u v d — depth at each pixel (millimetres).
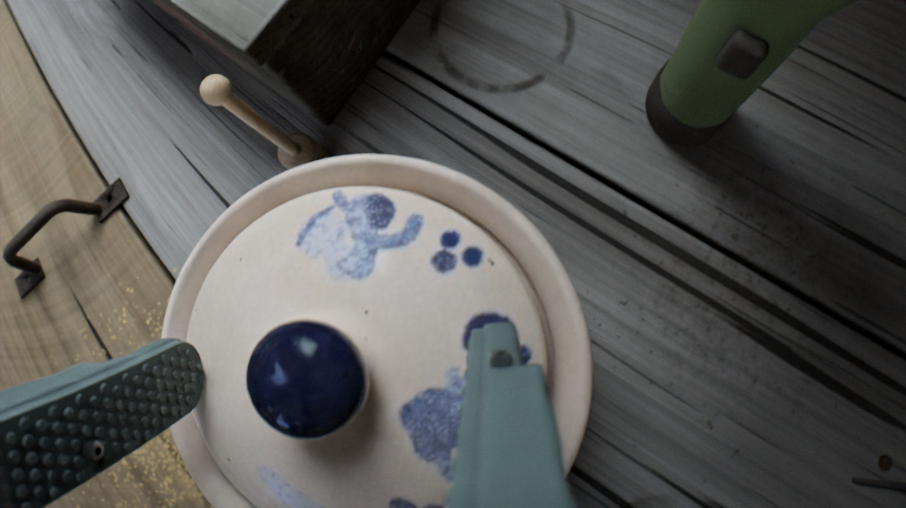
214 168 279
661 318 148
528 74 239
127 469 182
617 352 149
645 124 198
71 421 77
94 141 327
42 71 411
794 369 109
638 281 162
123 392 94
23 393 76
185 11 216
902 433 72
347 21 238
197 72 327
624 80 214
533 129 222
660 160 186
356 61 260
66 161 326
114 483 178
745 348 124
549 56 239
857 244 121
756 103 177
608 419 134
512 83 239
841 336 105
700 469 105
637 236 173
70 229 290
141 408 96
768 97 175
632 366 142
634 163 191
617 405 136
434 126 243
